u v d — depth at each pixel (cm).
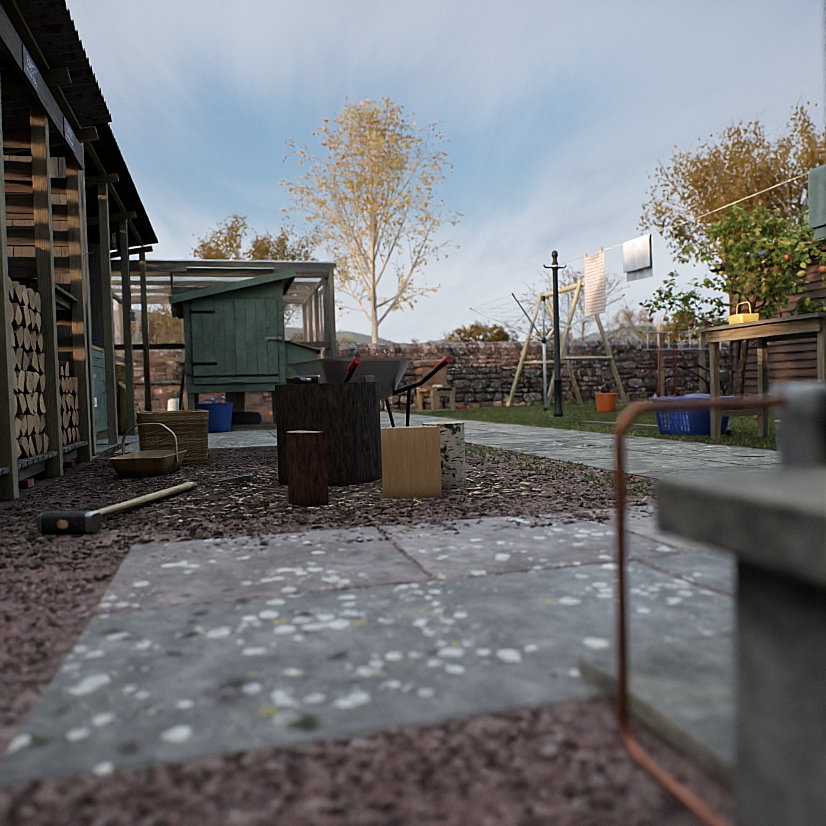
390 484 252.0
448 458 273.6
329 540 183.6
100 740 78.9
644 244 680.6
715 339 451.7
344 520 211.9
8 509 252.5
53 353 356.0
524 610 121.4
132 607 130.2
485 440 514.2
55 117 364.5
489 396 1425.1
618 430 64.0
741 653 59.2
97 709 87.0
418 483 251.9
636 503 224.7
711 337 455.3
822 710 51.0
